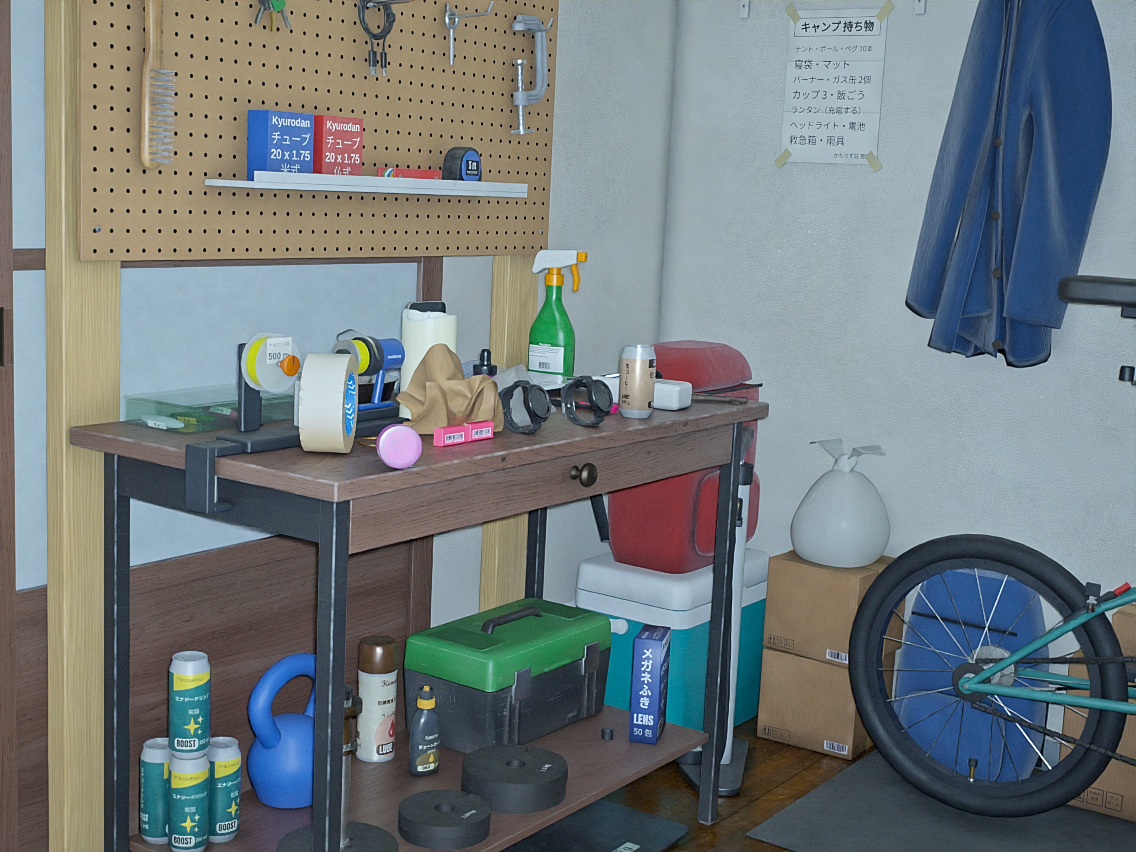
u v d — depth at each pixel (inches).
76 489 77.45
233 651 92.45
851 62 117.20
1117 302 92.22
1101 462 109.23
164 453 72.05
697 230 126.63
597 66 117.38
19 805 81.18
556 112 113.87
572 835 96.13
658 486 111.86
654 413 90.36
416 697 96.09
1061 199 105.86
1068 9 103.92
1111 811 105.28
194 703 77.19
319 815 70.07
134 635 86.05
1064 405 110.37
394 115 91.67
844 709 113.62
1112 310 107.73
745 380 116.31
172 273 85.02
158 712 88.23
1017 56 103.44
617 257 123.05
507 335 105.04
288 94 84.50
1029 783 100.26
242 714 93.76
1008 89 103.90
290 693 96.98
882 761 113.58
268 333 91.52
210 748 79.59
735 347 125.65
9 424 77.20
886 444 118.72
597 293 121.39
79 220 74.62
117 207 76.17
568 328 102.58
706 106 124.98
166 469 74.11
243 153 82.40
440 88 94.74
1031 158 104.22
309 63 85.49
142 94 75.82
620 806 101.00
